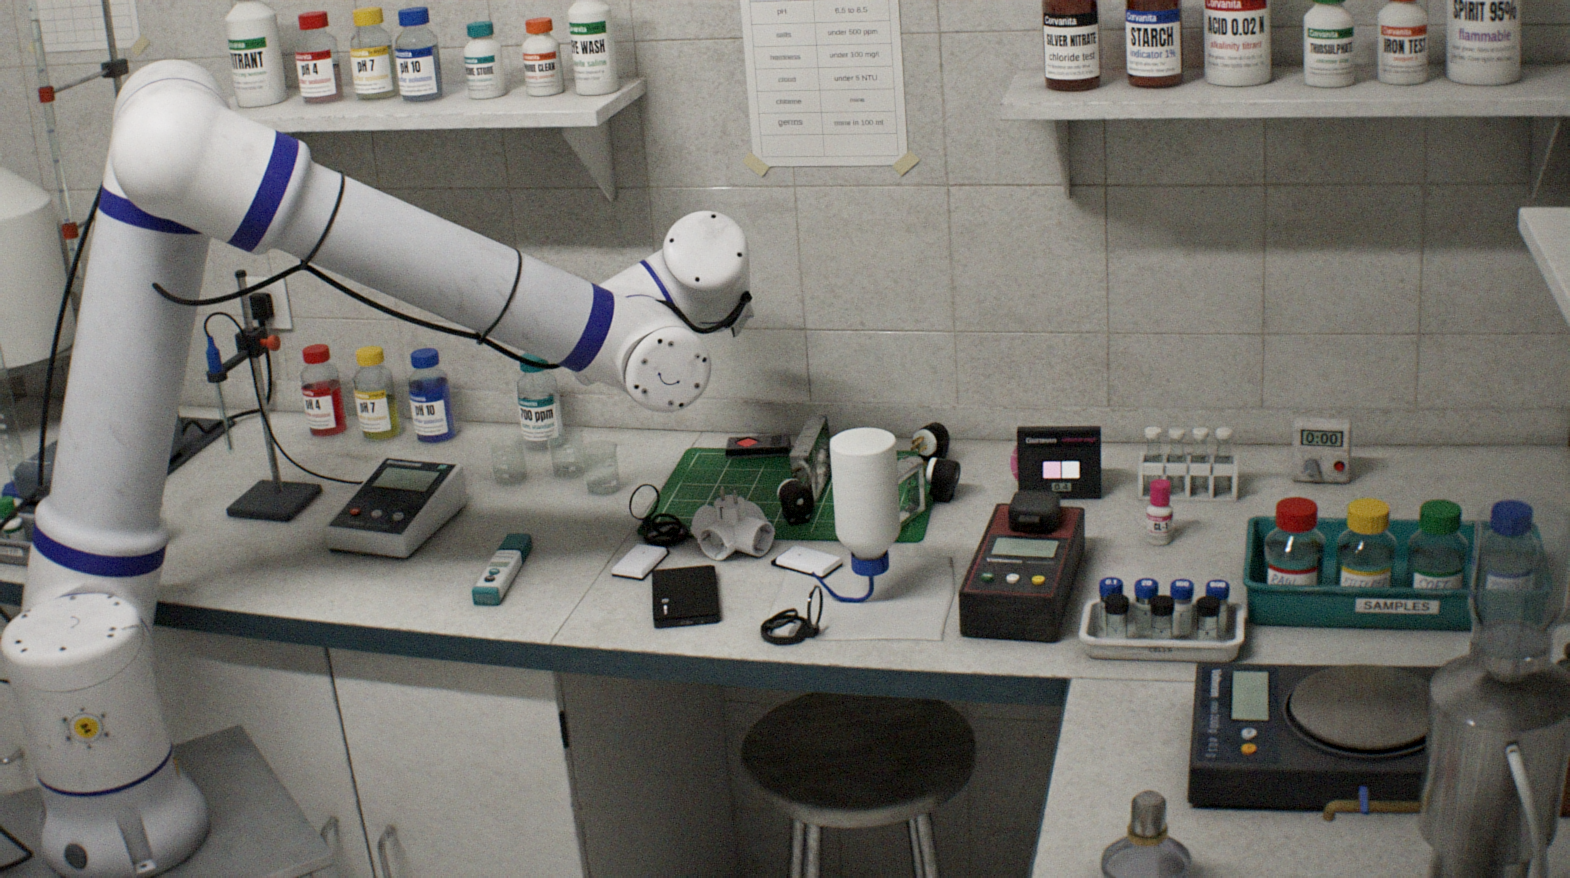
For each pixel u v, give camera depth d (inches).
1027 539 76.29
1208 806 59.00
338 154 99.67
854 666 71.47
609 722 83.56
